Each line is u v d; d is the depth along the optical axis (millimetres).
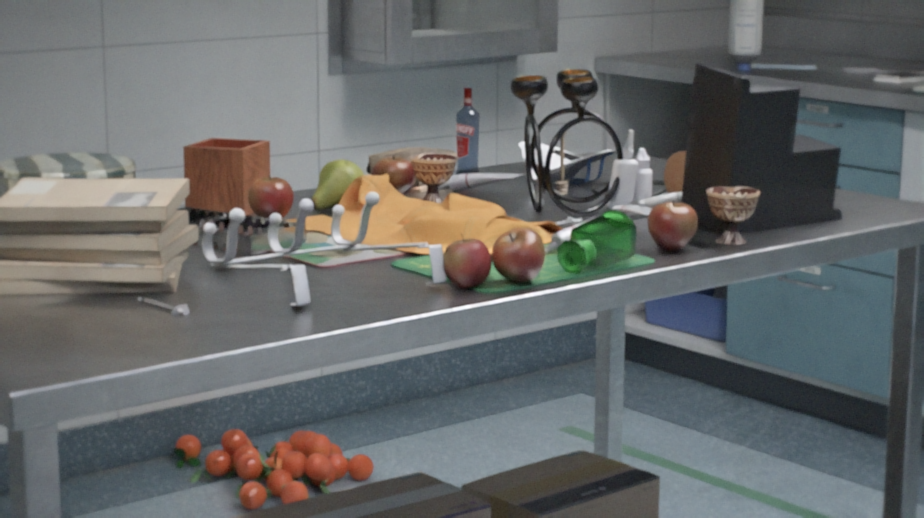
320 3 4418
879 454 4375
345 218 2571
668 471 4244
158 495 4068
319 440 4141
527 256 2171
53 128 4010
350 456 4347
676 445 4440
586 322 5200
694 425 4603
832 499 4056
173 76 4186
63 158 2452
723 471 4245
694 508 3994
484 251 2179
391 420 4637
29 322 2019
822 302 4539
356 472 4144
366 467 4146
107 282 2157
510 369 5036
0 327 1996
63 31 3986
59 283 2152
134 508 3983
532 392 4895
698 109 2548
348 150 4549
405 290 2183
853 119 4384
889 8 5029
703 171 2553
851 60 5003
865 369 4458
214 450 4389
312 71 4436
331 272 2281
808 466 4284
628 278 2268
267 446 4421
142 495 4067
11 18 3901
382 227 2506
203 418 4396
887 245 2607
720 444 4449
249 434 4493
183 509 3977
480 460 4320
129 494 4073
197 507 3990
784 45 5328
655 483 3126
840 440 4484
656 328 5119
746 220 2543
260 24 4316
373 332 2016
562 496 3025
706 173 2548
